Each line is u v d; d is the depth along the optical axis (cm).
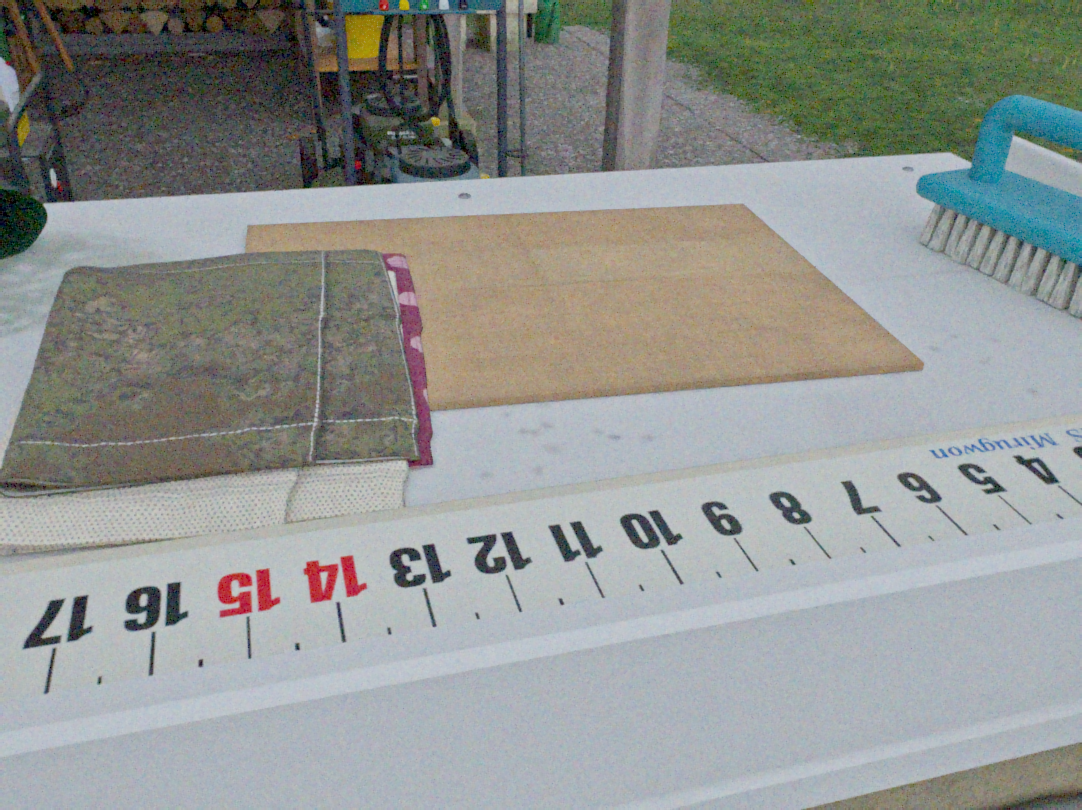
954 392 43.3
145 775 19.6
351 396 38.8
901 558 23.8
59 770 19.0
